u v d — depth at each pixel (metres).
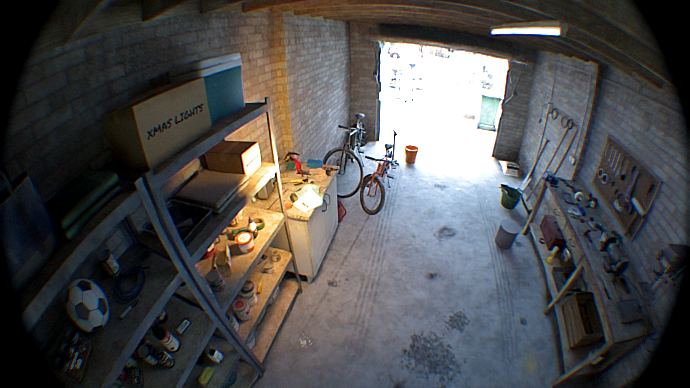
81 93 0.602
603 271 1.254
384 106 7.822
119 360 0.519
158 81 1.054
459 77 12.241
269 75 2.156
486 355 1.738
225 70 1.158
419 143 5.402
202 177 1.430
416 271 2.635
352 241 3.043
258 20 1.765
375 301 2.351
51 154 0.509
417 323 2.119
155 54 0.968
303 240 2.171
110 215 0.574
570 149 2.591
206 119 1.034
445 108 7.911
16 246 0.238
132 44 0.795
